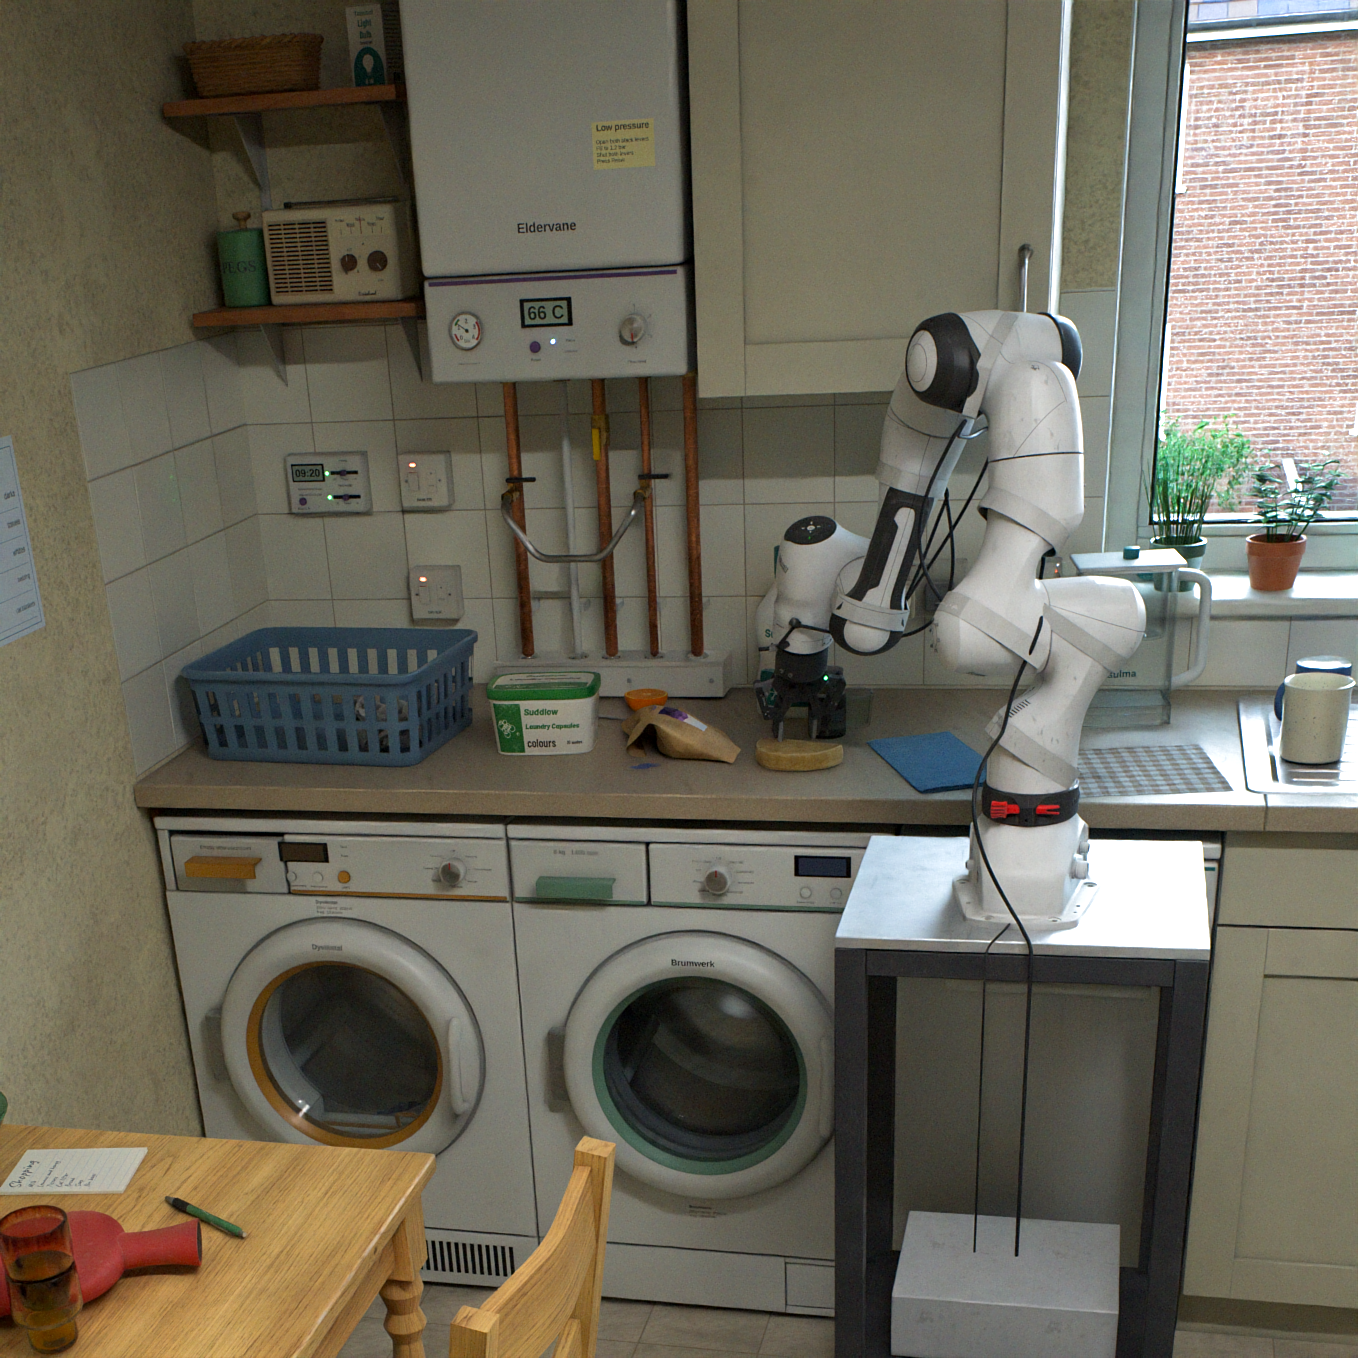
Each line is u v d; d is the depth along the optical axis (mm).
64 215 2821
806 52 2671
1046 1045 2927
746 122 2729
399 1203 2190
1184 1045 2392
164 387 3135
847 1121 2554
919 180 2706
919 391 2373
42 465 2809
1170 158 3052
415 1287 2321
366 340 3309
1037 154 2648
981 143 2666
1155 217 3089
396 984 3142
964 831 2847
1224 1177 2984
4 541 2720
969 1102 3002
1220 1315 3159
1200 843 2654
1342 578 3194
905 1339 2768
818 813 2848
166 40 3074
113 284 2967
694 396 3160
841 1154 2578
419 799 3003
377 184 3198
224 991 3282
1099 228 2957
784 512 3260
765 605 3157
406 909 3122
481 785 2996
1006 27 2597
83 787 2980
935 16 2612
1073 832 2460
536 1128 3246
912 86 2656
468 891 3074
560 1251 1845
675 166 2790
